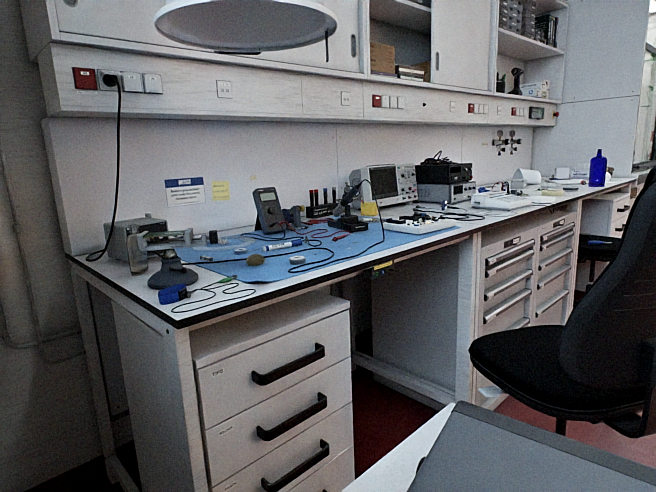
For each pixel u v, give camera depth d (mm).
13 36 1255
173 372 842
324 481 1168
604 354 938
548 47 3122
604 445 1667
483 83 2550
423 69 2201
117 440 1621
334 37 1720
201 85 1363
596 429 1761
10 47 1253
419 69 2180
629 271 879
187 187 1560
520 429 413
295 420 1006
